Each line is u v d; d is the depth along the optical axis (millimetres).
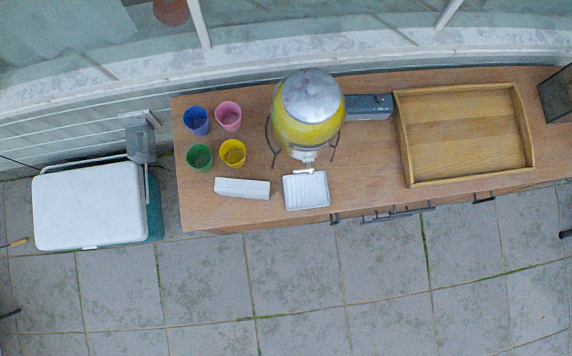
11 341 1974
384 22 1213
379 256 2097
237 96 1303
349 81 1319
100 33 1189
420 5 1270
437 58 1320
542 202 2159
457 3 1048
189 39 1190
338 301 2061
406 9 1266
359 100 1224
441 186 1278
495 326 2055
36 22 1026
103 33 1173
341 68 1333
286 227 2108
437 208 2138
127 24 1172
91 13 1034
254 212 1253
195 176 1264
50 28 1089
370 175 1277
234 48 1188
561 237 2104
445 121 1299
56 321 2004
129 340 2006
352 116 1246
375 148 1289
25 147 1610
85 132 1575
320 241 2102
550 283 2093
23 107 1192
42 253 2059
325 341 2031
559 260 2113
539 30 1233
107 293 2037
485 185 1282
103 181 1717
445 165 1278
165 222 2096
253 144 1282
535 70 1349
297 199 1259
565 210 2155
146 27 1236
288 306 2052
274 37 1196
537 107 1328
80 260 2056
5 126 1327
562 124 1322
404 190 1273
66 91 1162
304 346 2025
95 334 2004
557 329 2054
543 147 1307
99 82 1166
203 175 1265
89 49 1223
